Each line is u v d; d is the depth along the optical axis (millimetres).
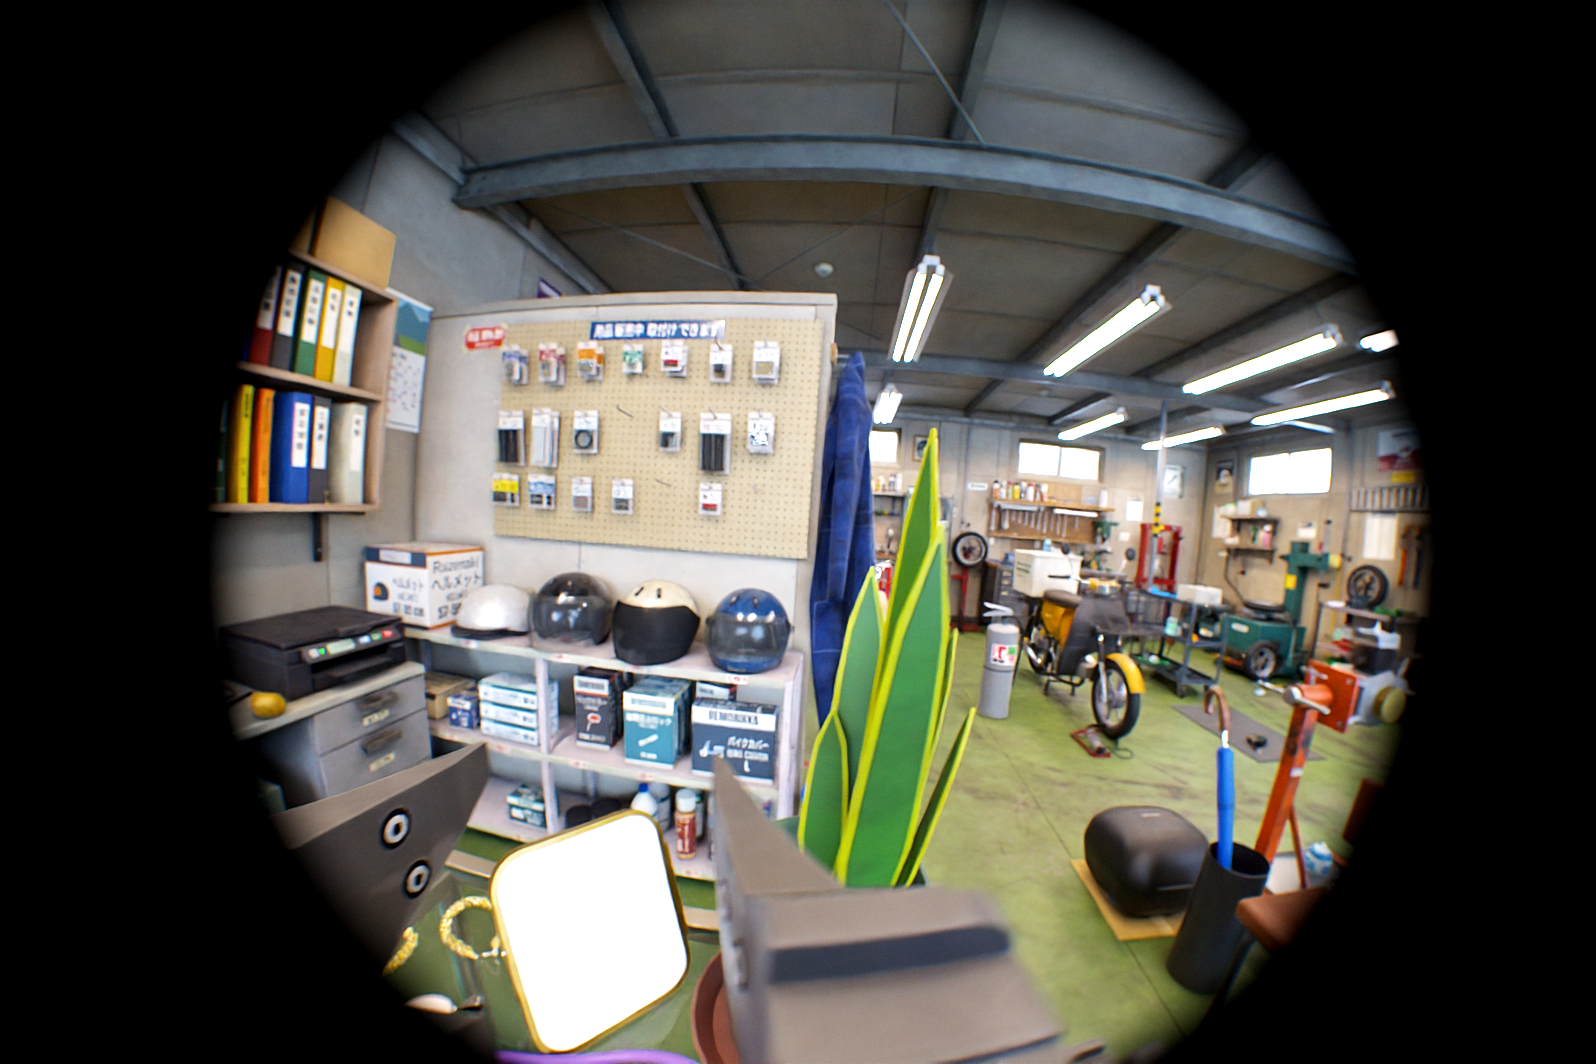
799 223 2163
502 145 1533
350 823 63
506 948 214
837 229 2207
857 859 211
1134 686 2451
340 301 1019
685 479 1543
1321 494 3784
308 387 998
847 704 293
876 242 2299
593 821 280
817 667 1596
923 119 1433
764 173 1502
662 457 1542
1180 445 5513
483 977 921
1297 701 1069
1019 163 1439
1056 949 1168
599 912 259
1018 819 1851
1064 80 1160
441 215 1518
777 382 1499
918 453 5805
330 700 958
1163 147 1335
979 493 5773
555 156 1522
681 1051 840
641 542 1569
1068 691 3505
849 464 1405
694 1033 234
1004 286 2612
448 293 1651
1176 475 5579
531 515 1588
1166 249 1816
